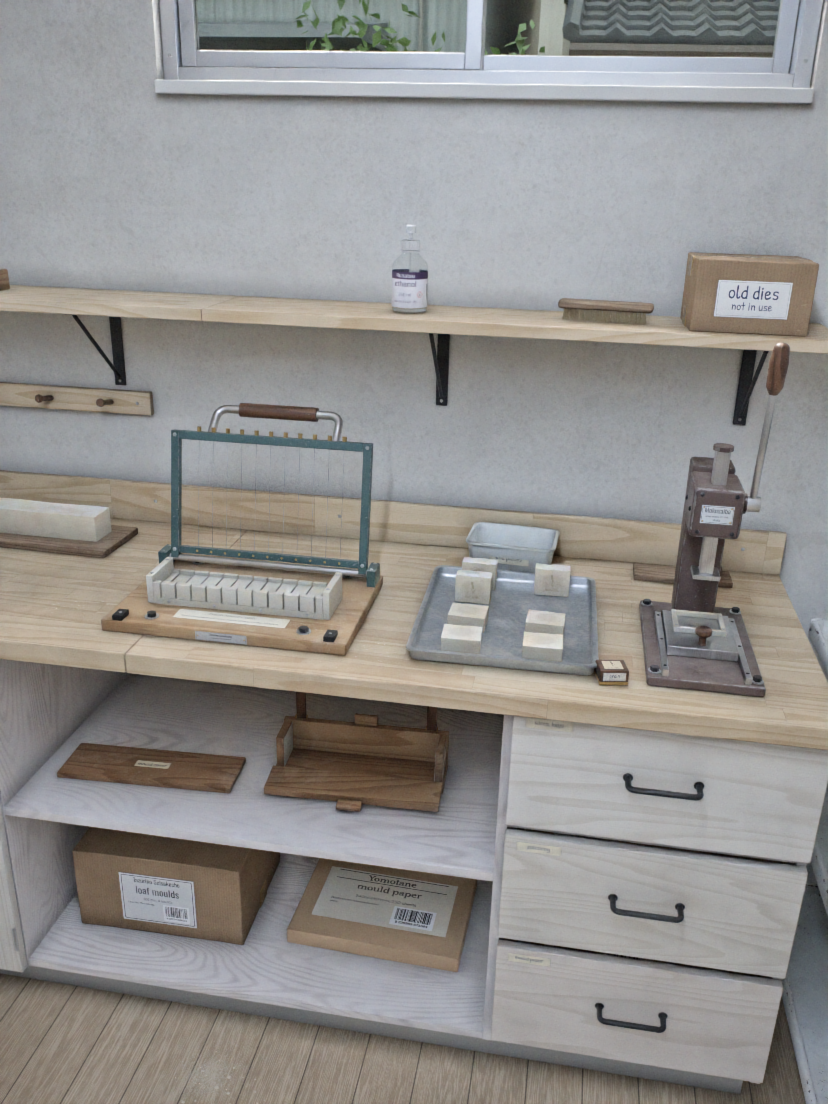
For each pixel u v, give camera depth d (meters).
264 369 2.011
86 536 1.988
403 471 2.040
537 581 1.812
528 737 1.532
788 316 1.623
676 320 1.780
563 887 1.626
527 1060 1.874
